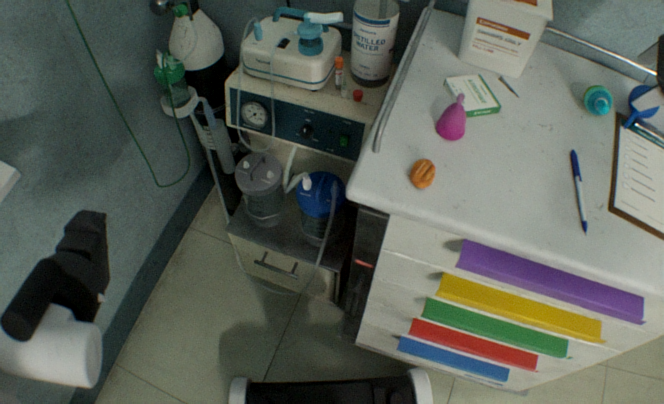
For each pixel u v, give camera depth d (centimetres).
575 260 48.2
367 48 76.8
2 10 55.5
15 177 51.8
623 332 59.6
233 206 153.4
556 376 89.2
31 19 63.0
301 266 113.4
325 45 80.6
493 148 57.6
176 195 142.5
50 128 78.4
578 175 54.3
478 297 61.9
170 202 139.8
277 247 109.8
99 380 119.0
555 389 124.7
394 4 74.8
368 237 61.1
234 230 112.2
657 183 54.7
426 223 52.7
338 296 124.2
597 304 49.1
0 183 50.0
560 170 55.9
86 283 40.3
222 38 109.0
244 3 96.3
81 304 37.9
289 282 128.9
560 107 63.2
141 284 133.6
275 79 84.2
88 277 41.2
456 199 52.7
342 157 88.8
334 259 108.4
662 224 50.6
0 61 59.6
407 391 107.1
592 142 59.2
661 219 51.1
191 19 82.2
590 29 69.0
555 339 69.4
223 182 140.2
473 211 51.8
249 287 144.9
